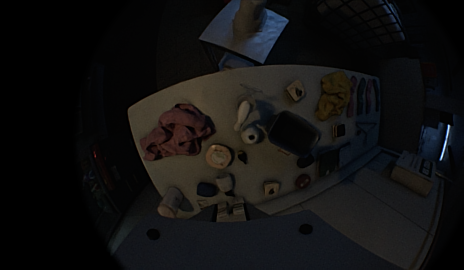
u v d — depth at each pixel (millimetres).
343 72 582
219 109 446
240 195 583
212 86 411
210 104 428
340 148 743
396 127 1421
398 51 2519
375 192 521
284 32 1161
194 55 913
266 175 604
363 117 784
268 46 515
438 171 311
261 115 515
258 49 504
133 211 408
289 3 1011
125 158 573
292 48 1262
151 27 471
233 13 386
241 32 443
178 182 446
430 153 3155
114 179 341
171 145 343
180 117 318
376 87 760
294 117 422
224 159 466
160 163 392
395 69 1097
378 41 912
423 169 347
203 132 400
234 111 470
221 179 468
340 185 679
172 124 346
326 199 602
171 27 637
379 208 411
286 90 500
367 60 1504
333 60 1506
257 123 518
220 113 452
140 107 295
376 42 957
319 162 687
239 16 339
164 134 321
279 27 494
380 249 214
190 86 376
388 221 315
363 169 758
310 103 583
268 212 567
